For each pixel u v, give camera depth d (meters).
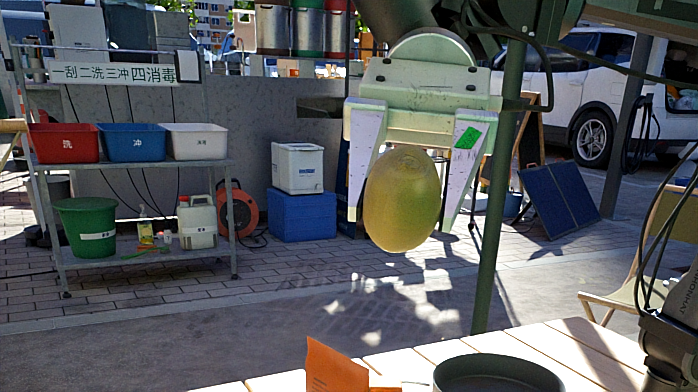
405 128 0.398
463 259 3.934
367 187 0.303
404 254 3.970
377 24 0.435
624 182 7.004
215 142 3.018
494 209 2.067
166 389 2.251
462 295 3.321
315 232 4.147
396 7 0.422
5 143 7.379
